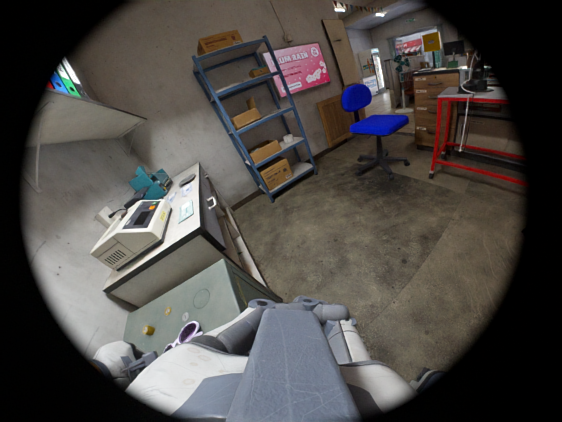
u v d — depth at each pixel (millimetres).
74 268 298
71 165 457
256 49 1215
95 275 358
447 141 1097
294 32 1342
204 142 1487
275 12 1152
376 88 4944
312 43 1445
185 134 1373
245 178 1852
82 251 358
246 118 1292
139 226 404
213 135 1499
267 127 1718
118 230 361
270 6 1105
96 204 529
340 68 1721
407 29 3292
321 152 2198
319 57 1563
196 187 769
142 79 992
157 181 907
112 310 335
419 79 991
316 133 2043
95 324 254
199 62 996
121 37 735
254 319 67
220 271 411
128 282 383
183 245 432
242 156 1686
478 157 909
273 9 1133
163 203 587
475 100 515
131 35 768
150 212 494
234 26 1098
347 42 1597
